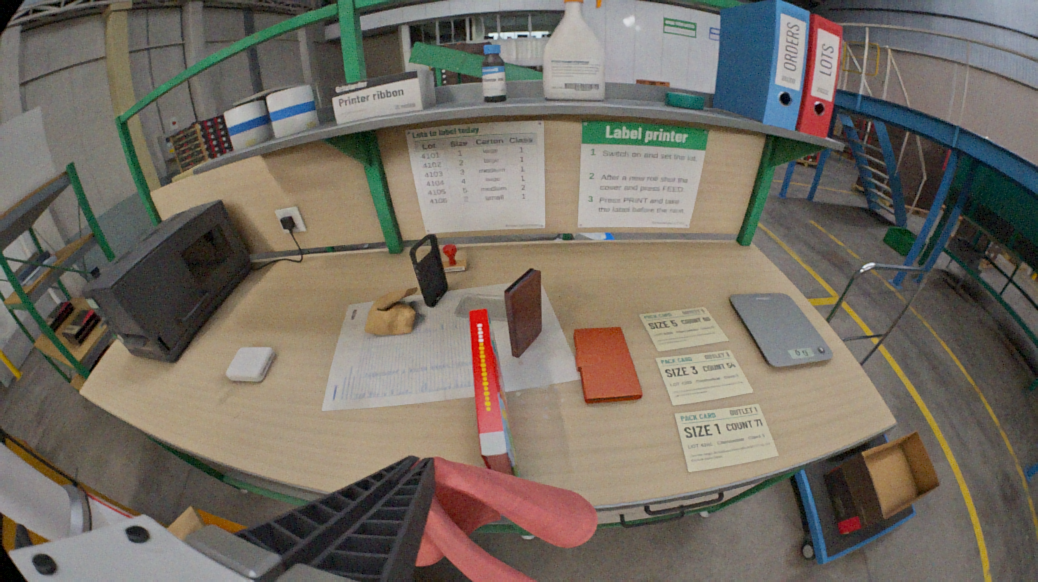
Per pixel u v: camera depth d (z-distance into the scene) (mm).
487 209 801
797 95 407
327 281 755
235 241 731
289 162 668
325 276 775
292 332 602
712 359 531
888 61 1681
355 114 476
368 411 459
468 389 501
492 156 708
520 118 652
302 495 842
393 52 11716
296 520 64
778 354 507
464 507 269
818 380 466
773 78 393
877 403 396
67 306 780
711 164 723
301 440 402
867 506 558
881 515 481
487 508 316
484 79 494
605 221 833
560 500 215
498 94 510
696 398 468
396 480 109
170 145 4124
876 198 3725
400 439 423
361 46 502
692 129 661
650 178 751
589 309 655
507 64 2598
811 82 384
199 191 671
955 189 1571
